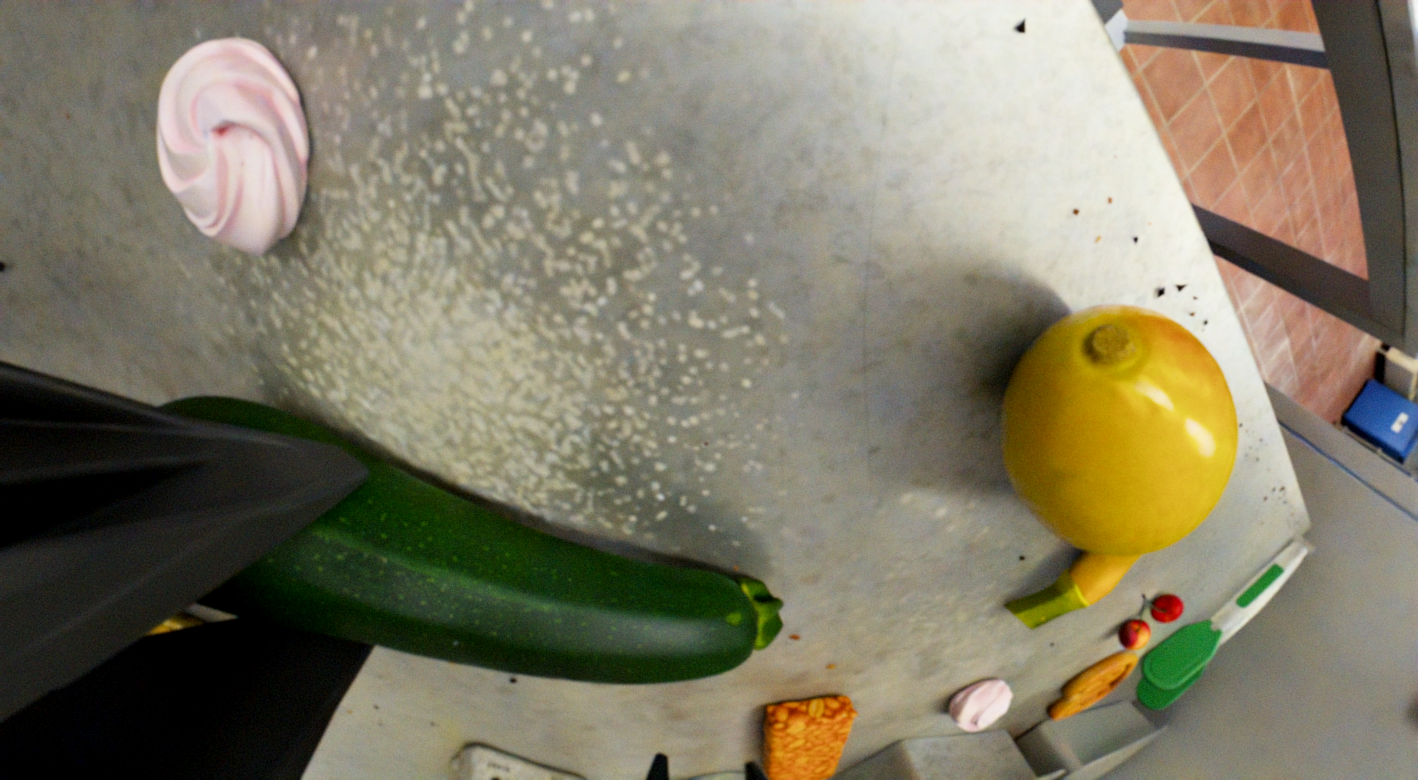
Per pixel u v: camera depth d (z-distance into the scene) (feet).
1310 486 2.126
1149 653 1.346
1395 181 0.792
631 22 0.248
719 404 0.367
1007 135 0.422
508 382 0.261
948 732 0.889
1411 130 0.663
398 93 0.165
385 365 0.191
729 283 0.342
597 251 0.281
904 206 0.397
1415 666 1.318
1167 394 0.344
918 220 0.408
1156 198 0.544
